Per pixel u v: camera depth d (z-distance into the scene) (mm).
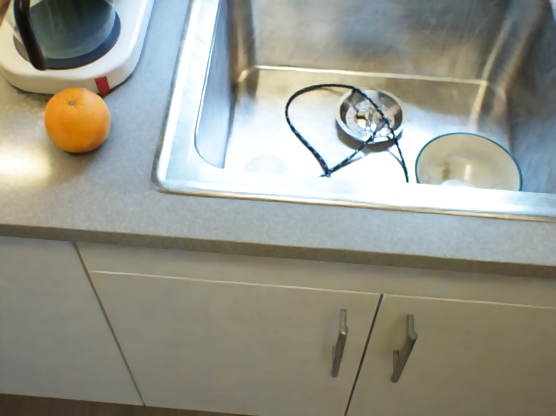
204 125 920
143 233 792
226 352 1164
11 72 877
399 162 1087
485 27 1096
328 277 921
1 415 1579
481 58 1145
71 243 905
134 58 910
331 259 801
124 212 807
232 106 1142
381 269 892
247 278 943
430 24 1101
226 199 818
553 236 793
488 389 1201
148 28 973
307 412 1385
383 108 1143
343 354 1129
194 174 834
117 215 805
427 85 1176
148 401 1413
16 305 1080
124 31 912
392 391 1249
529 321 977
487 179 1048
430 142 1025
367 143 1081
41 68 821
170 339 1139
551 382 1152
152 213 806
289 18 1114
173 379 1294
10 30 912
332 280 927
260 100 1155
